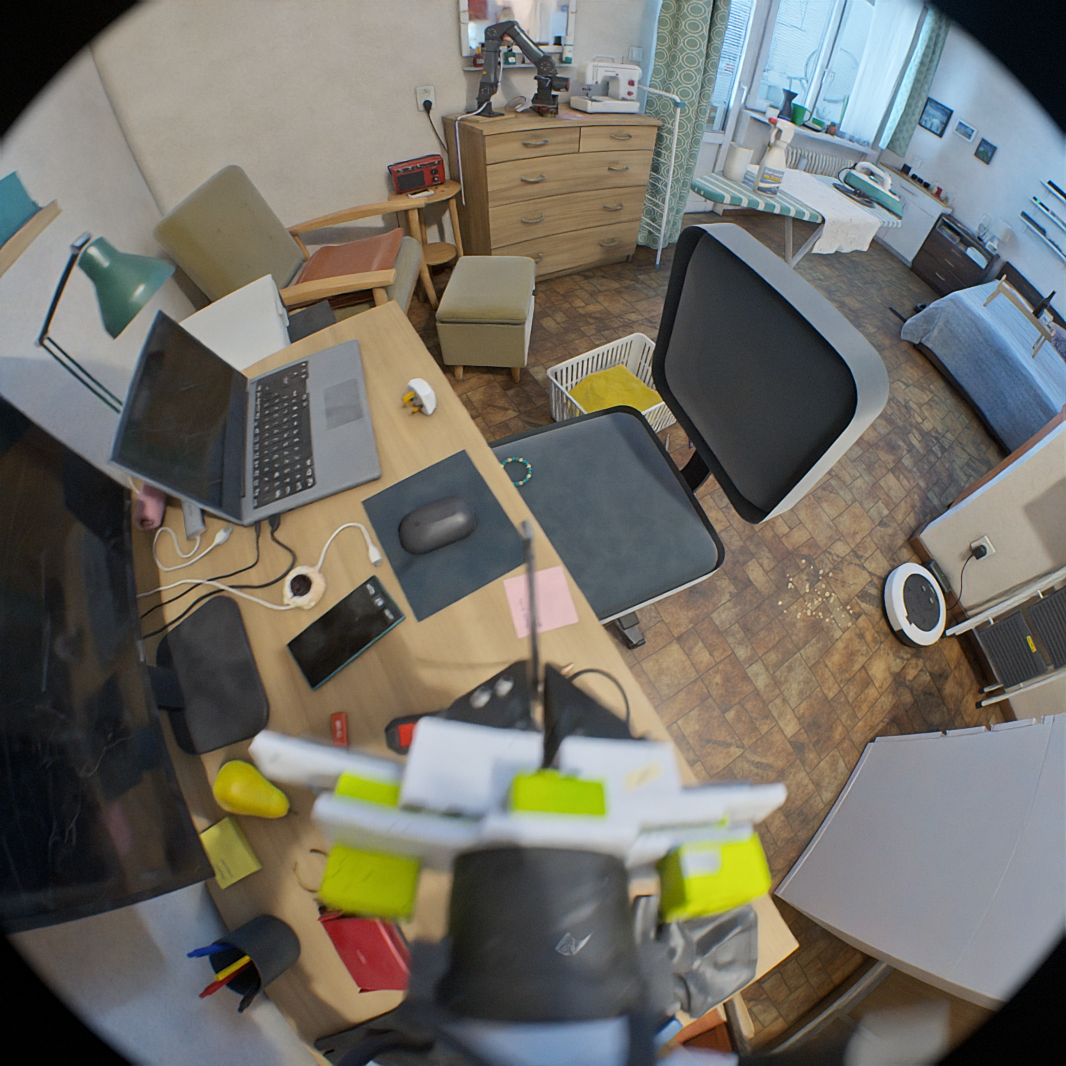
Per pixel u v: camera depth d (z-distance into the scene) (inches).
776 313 18.52
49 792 5.62
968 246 81.10
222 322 32.34
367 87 40.96
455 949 3.03
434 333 70.54
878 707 43.87
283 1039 9.38
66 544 10.76
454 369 66.44
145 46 15.47
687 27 36.24
